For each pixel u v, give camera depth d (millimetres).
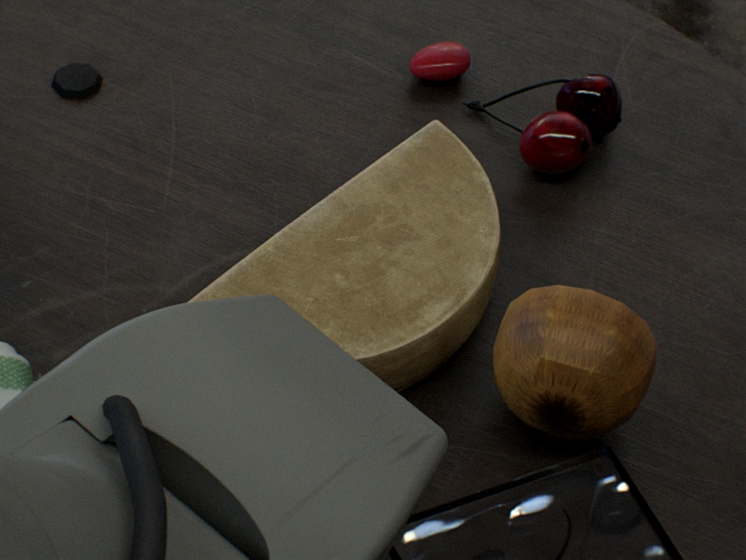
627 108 766
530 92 769
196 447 413
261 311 461
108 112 746
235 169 728
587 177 737
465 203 681
